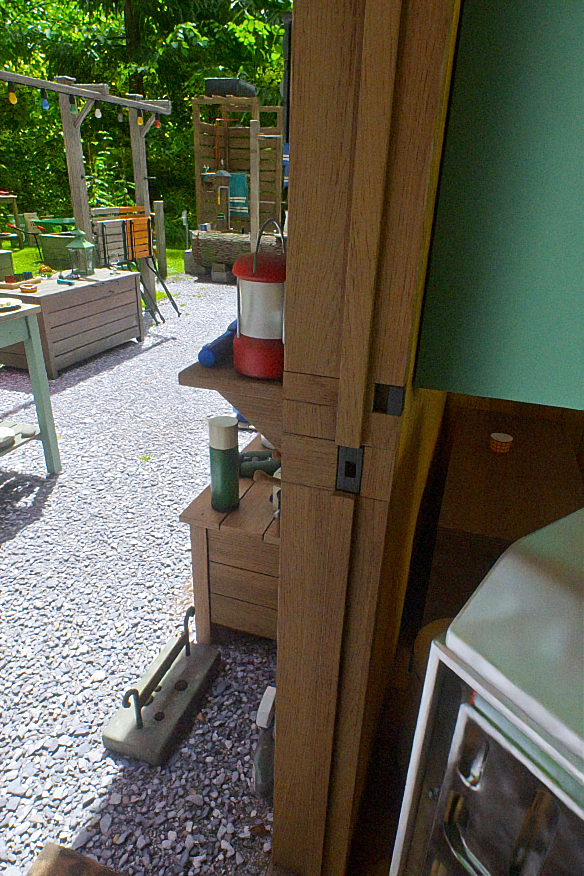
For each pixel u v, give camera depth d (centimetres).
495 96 57.2
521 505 153.8
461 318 67.0
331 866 106.4
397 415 65.4
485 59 56.2
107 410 327.7
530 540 50.3
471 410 217.3
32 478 252.8
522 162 58.7
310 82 54.5
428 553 208.7
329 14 51.8
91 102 404.0
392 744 137.5
